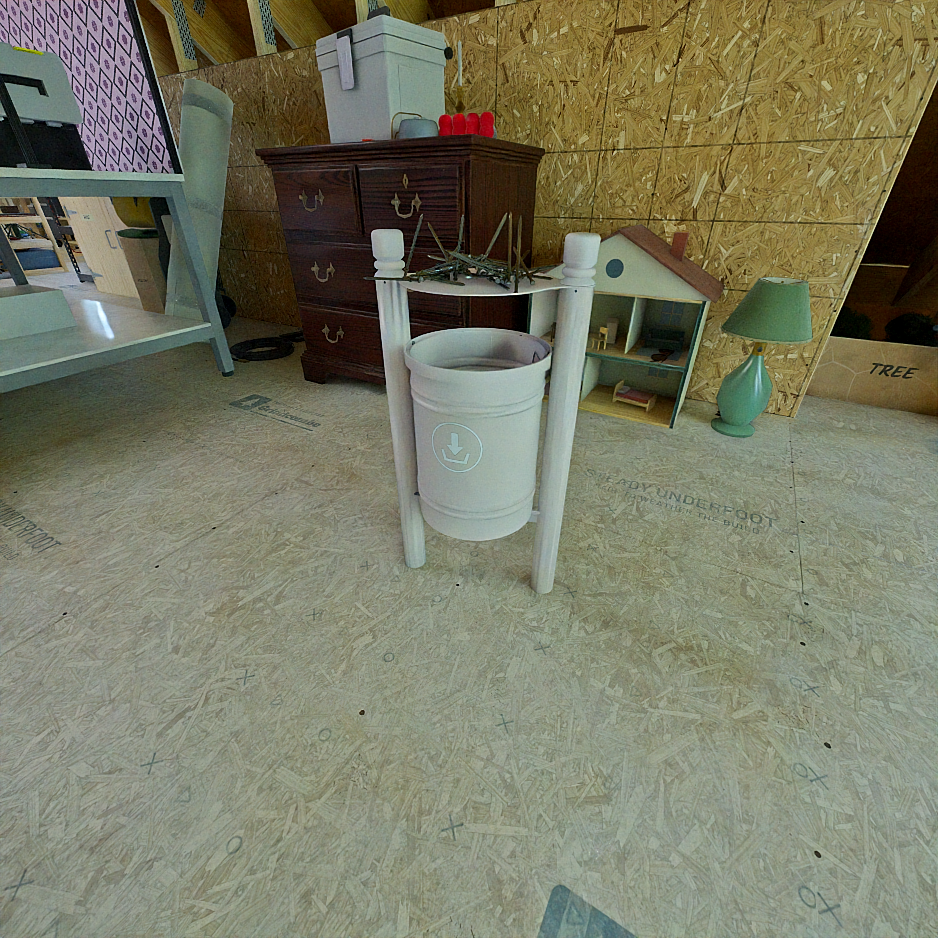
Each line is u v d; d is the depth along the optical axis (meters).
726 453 1.370
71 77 1.642
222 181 2.177
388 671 0.743
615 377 1.804
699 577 0.925
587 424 1.545
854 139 1.209
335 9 2.129
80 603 0.868
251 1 1.906
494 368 0.803
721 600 0.873
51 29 1.580
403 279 0.614
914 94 1.123
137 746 0.642
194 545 1.011
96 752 0.635
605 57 1.393
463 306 1.378
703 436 1.467
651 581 0.916
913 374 1.580
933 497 1.170
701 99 1.326
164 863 0.530
